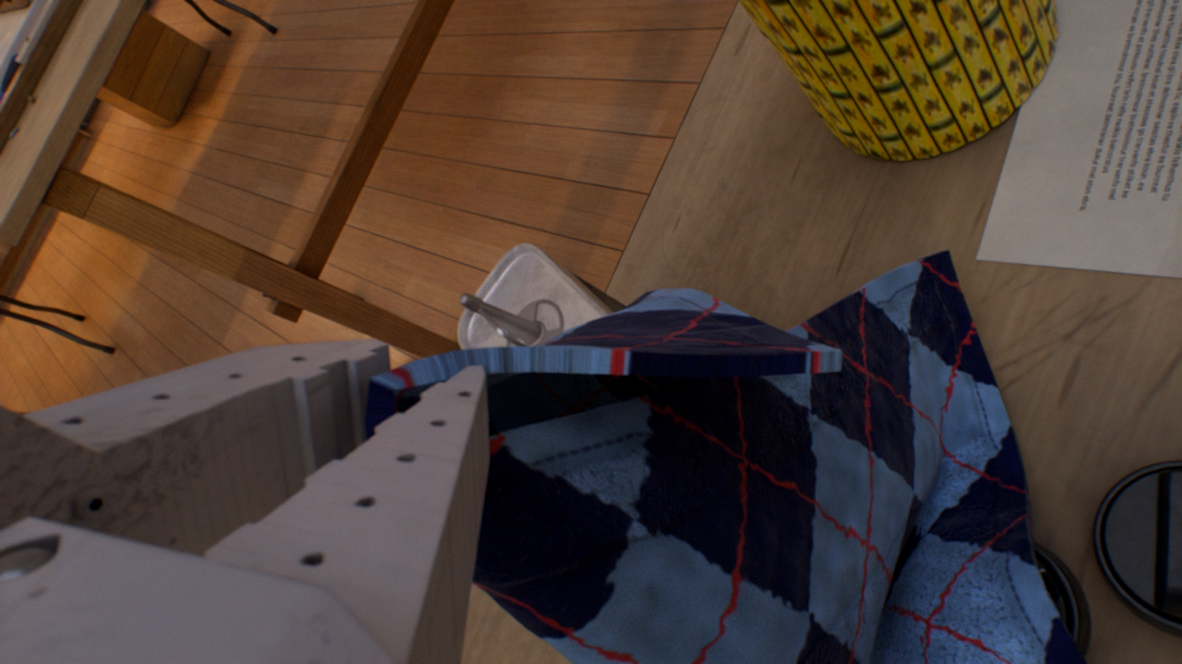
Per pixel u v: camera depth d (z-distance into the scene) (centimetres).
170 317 287.0
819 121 35.4
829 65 27.6
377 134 173.7
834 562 18.2
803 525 17.5
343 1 289.4
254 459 10.1
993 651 21.0
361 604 6.0
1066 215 27.3
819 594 17.4
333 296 148.6
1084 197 27.1
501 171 189.4
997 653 20.9
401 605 6.0
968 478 25.9
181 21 422.5
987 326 27.7
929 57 26.5
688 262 37.3
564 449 13.3
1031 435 25.6
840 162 33.9
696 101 40.7
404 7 255.1
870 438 21.4
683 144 40.2
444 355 11.6
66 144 112.0
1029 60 28.4
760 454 17.3
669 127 158.4
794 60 28.6
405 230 207.1
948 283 26.6
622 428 14.5
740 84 39.2
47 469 7.4
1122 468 23.8
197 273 285.6
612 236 157.7
